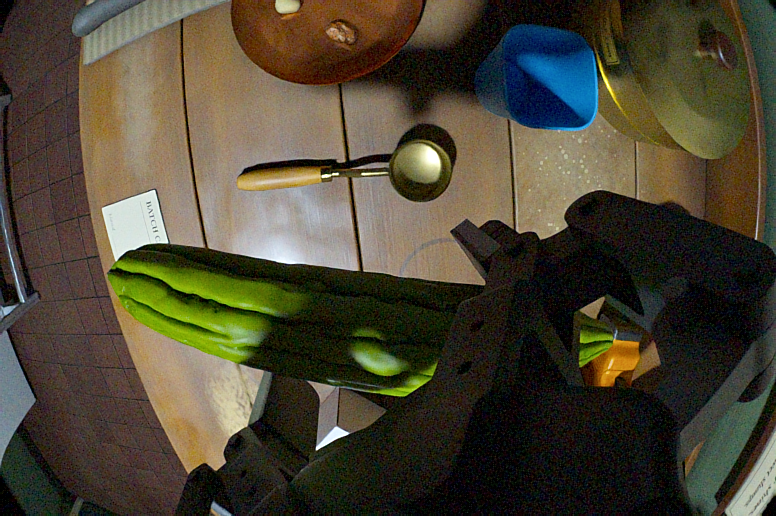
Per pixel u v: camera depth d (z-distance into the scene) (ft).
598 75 0.783
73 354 4.348
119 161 1.001
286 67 0.947
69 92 3.339
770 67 0.622
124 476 5.107
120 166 1.006
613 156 1.088
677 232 0.180
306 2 0.912
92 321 4.208
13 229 3.726
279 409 0.381
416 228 1.118
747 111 0.653
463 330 0.224
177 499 5.244
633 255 0.200
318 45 0.952
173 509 5.351
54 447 4.987
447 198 1.099
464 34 0.971
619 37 0.634
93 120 0.952
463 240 0.385
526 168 1.087
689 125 0.658
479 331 0.213
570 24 0.826
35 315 4.134
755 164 0.818
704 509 0.977
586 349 0.415
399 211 1.102
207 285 0.377
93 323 4.217
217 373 1.219
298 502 0.191
